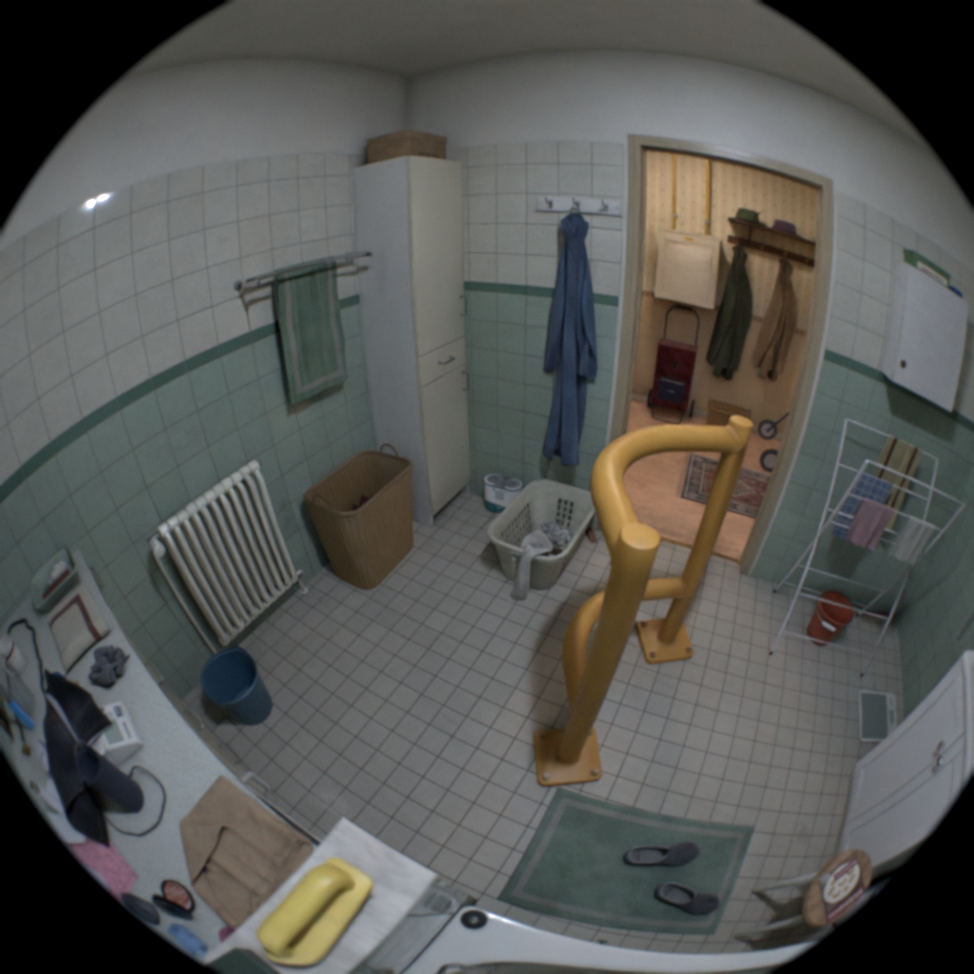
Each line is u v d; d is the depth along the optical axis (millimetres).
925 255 839
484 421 2475
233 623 1640
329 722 1499
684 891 847
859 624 1708
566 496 2379
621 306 1797
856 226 1021
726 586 2068
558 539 2324
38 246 480
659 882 914
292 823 884
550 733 1457
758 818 1038
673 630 1711
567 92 1306
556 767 1338
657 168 2763
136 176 721
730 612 1923
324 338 1747
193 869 326
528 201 1707
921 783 475
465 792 1290
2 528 620
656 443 1184
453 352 2186
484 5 717
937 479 1258
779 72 713
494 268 1971
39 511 786
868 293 1147
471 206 1836
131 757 483
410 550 2352
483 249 1940
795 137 947
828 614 1733
